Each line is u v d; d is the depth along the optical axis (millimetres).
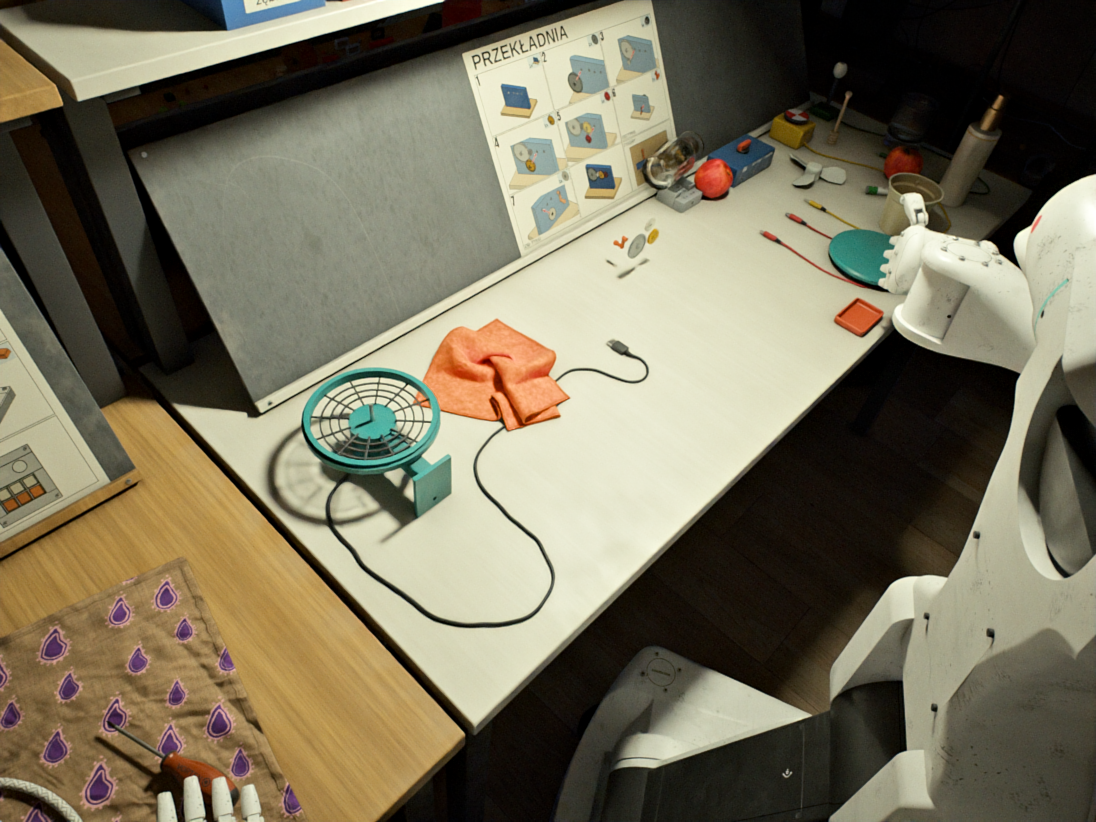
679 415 1042
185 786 617
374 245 1042
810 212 1414
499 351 1060
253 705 736
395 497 910
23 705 716
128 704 725
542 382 1042
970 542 537
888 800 575
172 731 713
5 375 786
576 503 929
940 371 2281
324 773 702
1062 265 475
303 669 764
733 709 1150
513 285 1193
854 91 3518
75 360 894
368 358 1059
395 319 1084
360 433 897
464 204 1129
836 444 2045
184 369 1014
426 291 1110
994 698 497
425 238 1094
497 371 1050
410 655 784
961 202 1470
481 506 913
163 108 1425
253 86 945
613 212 1327
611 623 1639
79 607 784
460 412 1005
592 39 1239
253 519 872
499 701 762
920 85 3409
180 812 669
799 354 1148
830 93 1644
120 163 805
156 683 740
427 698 756
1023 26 3478
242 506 882
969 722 520
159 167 849
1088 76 3405
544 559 873
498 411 1002
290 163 946
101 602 789
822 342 1172
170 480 897
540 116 1195
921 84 3413
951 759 528
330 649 780
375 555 856
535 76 1175
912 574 1794
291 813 677
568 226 1274
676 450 1000
